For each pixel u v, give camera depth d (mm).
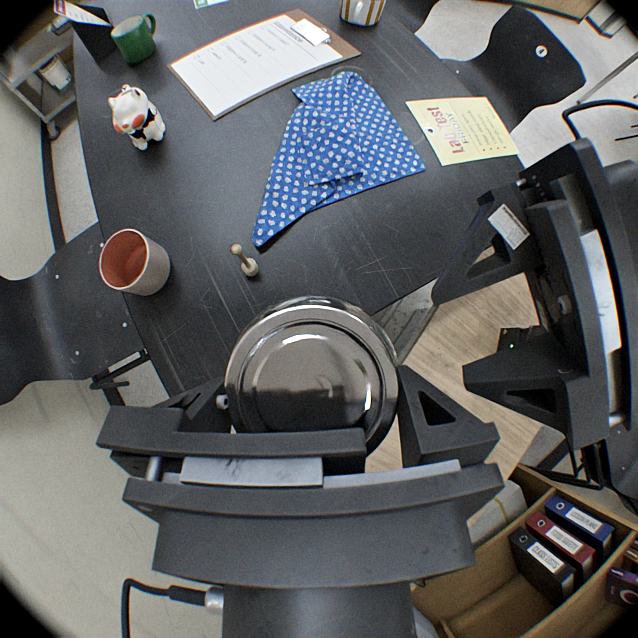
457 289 108
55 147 1079
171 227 413
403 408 124
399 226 447
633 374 67
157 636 438
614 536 456
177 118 422
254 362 124
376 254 441
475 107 479
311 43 449
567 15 1595
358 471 84
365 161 444
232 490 67
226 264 419
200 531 60
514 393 105
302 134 429
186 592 67
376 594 53
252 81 434
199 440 78
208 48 430
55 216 1033
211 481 71
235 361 122
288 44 446
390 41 474
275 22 447
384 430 121
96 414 869
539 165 89
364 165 443
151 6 427
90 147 402
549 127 1383
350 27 467
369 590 53
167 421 83
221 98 427
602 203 59
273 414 122
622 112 1570
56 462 570
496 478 63
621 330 69
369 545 58
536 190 106
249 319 419
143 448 75
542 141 1362
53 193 1049
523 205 103
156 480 73
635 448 671
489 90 812
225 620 51
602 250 65
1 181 647
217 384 124
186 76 423
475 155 469
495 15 1453
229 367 122
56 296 653
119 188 407
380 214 445
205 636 579
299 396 122
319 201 429
